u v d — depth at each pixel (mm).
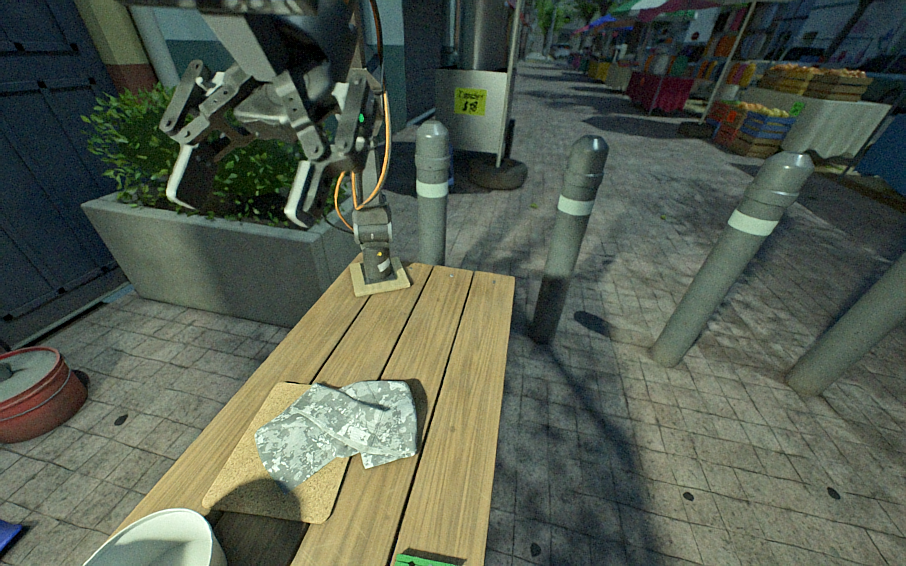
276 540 387
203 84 232
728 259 1166
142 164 1348
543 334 1518
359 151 225
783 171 990
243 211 1565
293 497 420
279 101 219
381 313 715
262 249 1308
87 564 312
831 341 1277
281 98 212
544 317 1462
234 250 1347
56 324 1514
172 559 367
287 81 211
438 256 1411
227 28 188
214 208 1579
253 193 1462
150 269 1542
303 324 678
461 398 552
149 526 348
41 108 1371
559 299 1392
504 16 3240
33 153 1369
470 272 859
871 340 1191
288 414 504
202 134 222
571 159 1095
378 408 503
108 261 1689
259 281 1421
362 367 595
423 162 1163
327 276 1383
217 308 1601
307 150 207
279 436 480
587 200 1133
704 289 1254
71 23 1417
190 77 231
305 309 1460
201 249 1387
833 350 1273
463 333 676
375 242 742
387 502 424
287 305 1472
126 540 337
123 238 1457
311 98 218
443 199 1267
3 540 855
